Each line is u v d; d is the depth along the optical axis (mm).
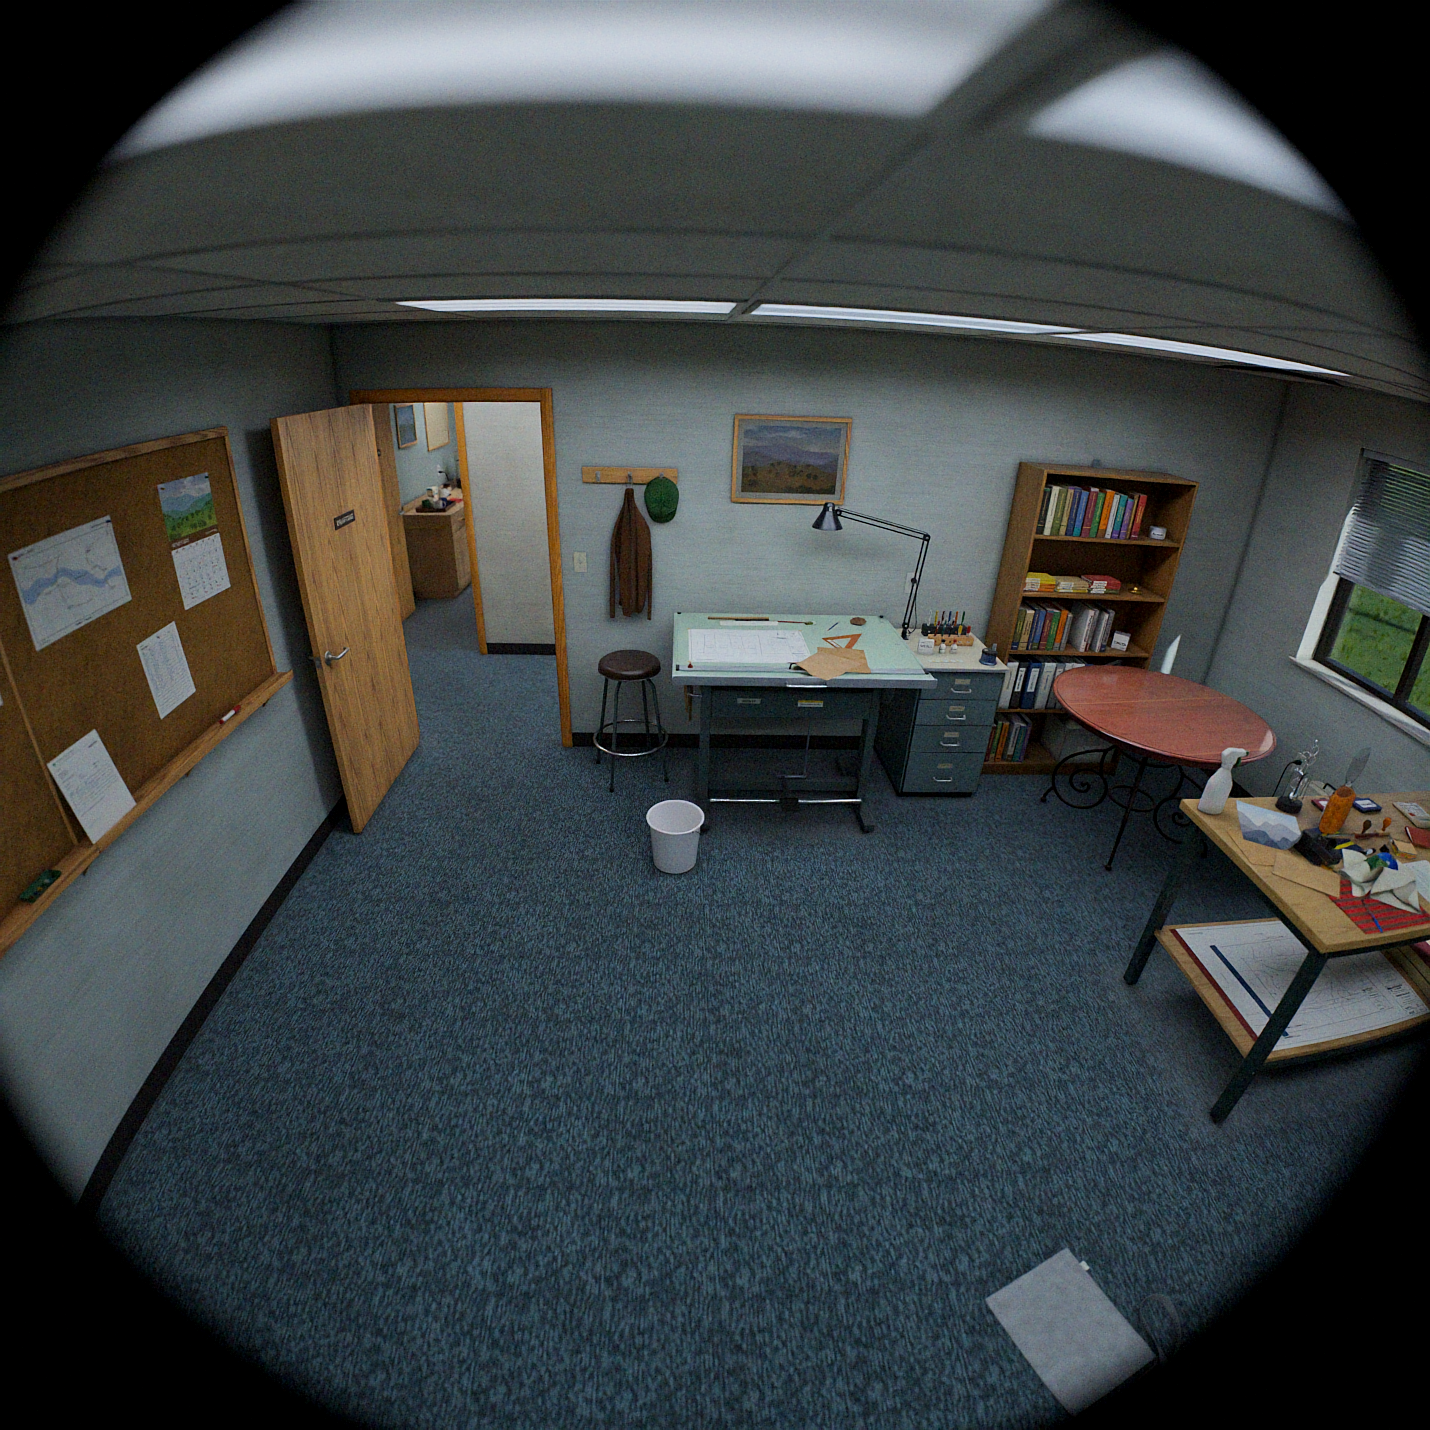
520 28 353
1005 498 3835
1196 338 2110
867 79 421
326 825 3513
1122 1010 2657
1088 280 1245
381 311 2638
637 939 2985
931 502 3838
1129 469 3770
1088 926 3096
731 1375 1573
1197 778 4286
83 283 1144
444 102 464
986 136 521
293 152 578
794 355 3493
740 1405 1505
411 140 579
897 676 3255
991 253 1061
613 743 3897
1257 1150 2061
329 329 3351
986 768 4267
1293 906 1902
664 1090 2348
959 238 987
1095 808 3968
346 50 356
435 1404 1448
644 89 457
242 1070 2290
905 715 3888
